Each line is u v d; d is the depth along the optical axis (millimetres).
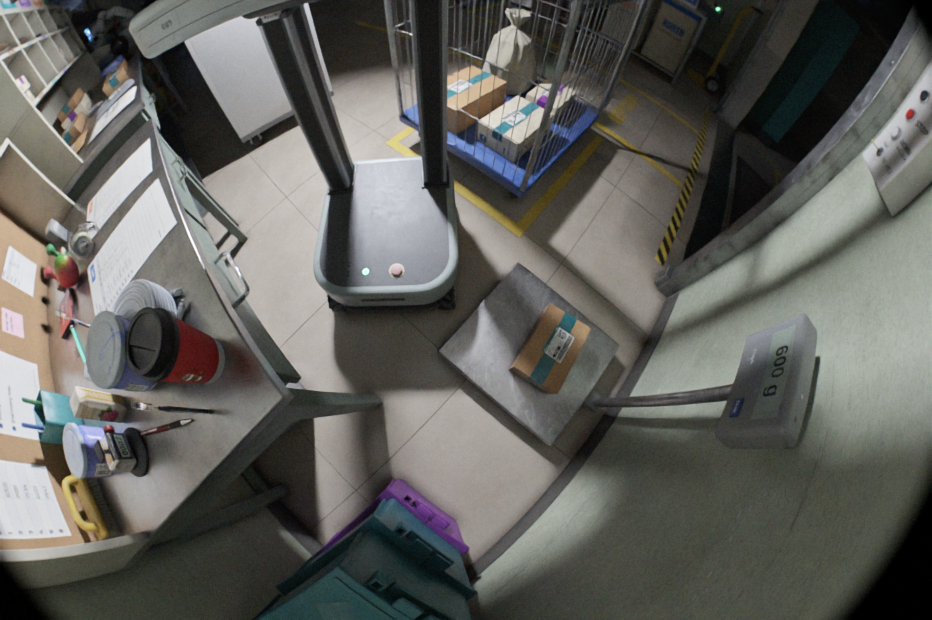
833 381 178
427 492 860
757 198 1442
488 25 2218
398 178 1073
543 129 846
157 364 206
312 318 1121
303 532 736
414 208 1016
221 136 1623
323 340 1085
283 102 1407
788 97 1246
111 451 193
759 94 1365
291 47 528
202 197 936
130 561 141
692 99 1915
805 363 217
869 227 172
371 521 475
